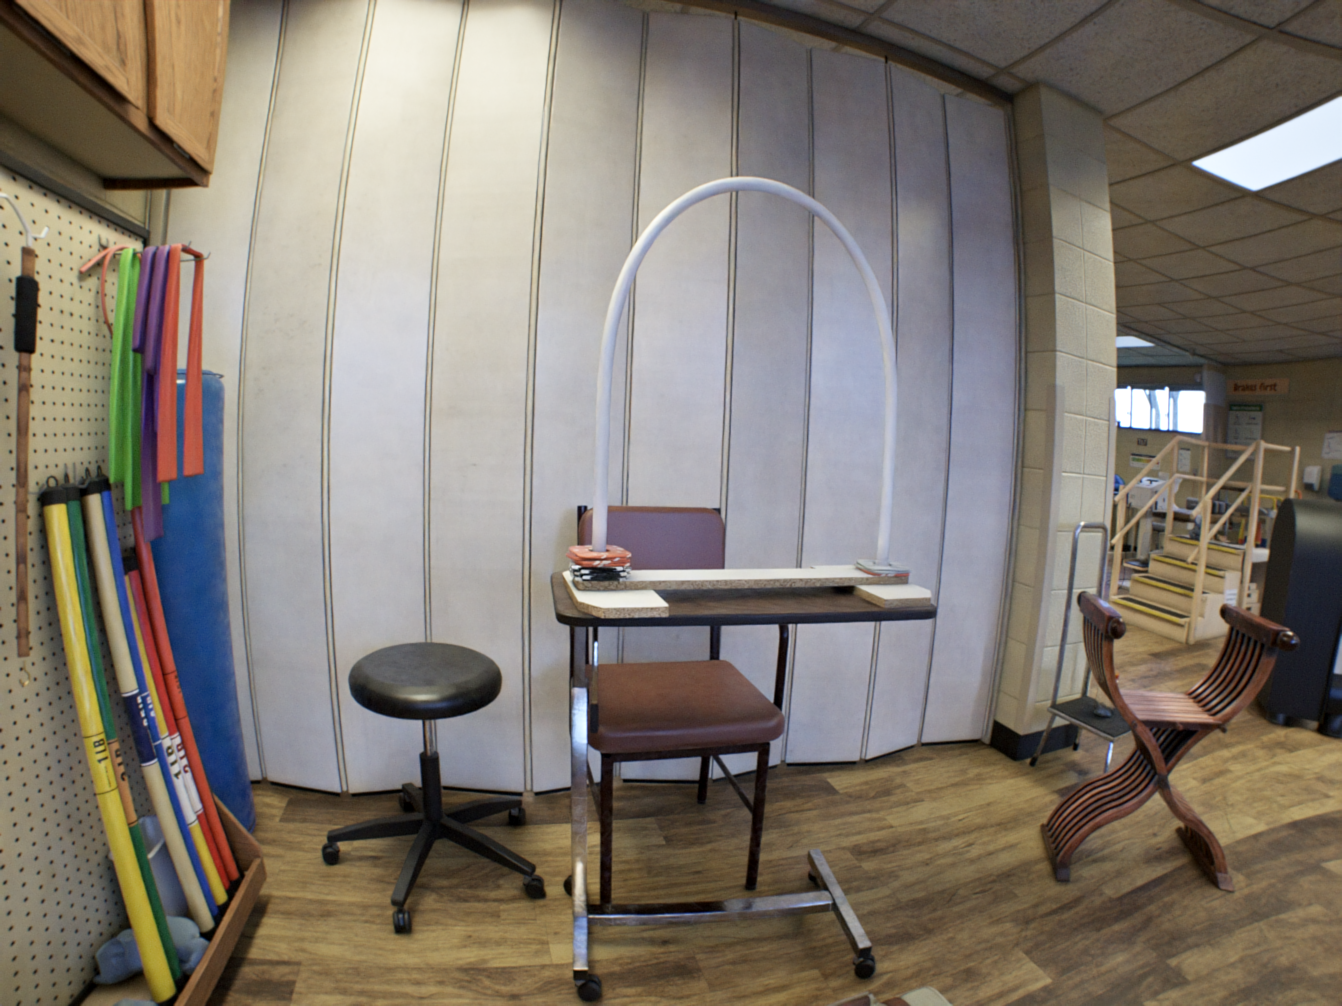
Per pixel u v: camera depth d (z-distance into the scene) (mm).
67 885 913
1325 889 1454
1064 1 1597
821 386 2246
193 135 1274
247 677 1898
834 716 2398
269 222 1727
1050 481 2277
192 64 1220
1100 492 2356
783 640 1717
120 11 983
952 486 2439
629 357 2085
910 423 2313
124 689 1026
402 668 1610
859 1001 1162
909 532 2375
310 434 1821
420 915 1495
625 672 1886
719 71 1970
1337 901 1416
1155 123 2129
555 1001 1271
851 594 1427
